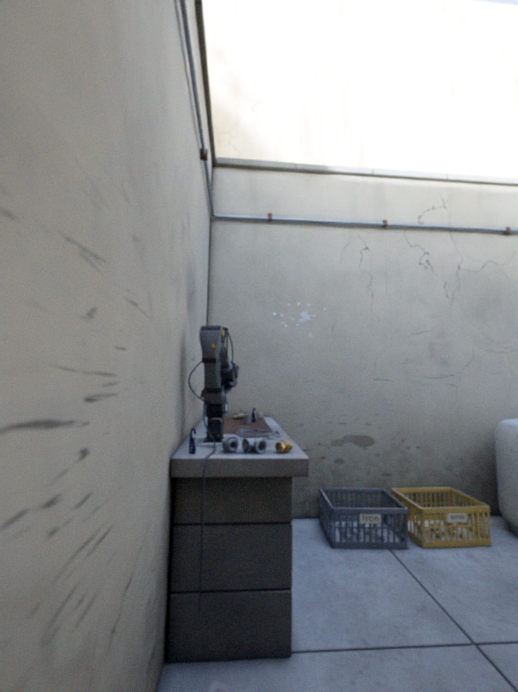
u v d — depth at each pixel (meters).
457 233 2.175
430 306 2.106
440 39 3.736
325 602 1.196
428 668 0.930
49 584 0.327
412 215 2.163
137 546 0.633
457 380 2.068
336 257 2.091
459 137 3.621
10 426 0.263
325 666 0.930
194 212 1.322
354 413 1.994
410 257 2.131
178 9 0.896
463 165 3.589
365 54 3.639
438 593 1.260
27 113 0.275
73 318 0.361
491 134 3.657
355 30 3.661
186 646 0.936
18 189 0.266
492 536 1.734
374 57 3.644
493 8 3.838
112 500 0.493
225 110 3.436
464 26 3.780
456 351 2.087
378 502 1.949
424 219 2.167
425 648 0.999
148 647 0.742
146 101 0.617
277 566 0.978
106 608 0.481
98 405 0.433
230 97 3.456
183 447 1.067
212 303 1.997
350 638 1.032
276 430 1.384
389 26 3.701
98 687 0.459
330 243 2.098
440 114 3.633
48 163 0.306
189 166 1.161
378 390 2.021
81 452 0.388
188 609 0.947
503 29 3.818
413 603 1.200
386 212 2.151
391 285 2.100
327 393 1.994
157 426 0.773
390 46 3.675
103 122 0.426
